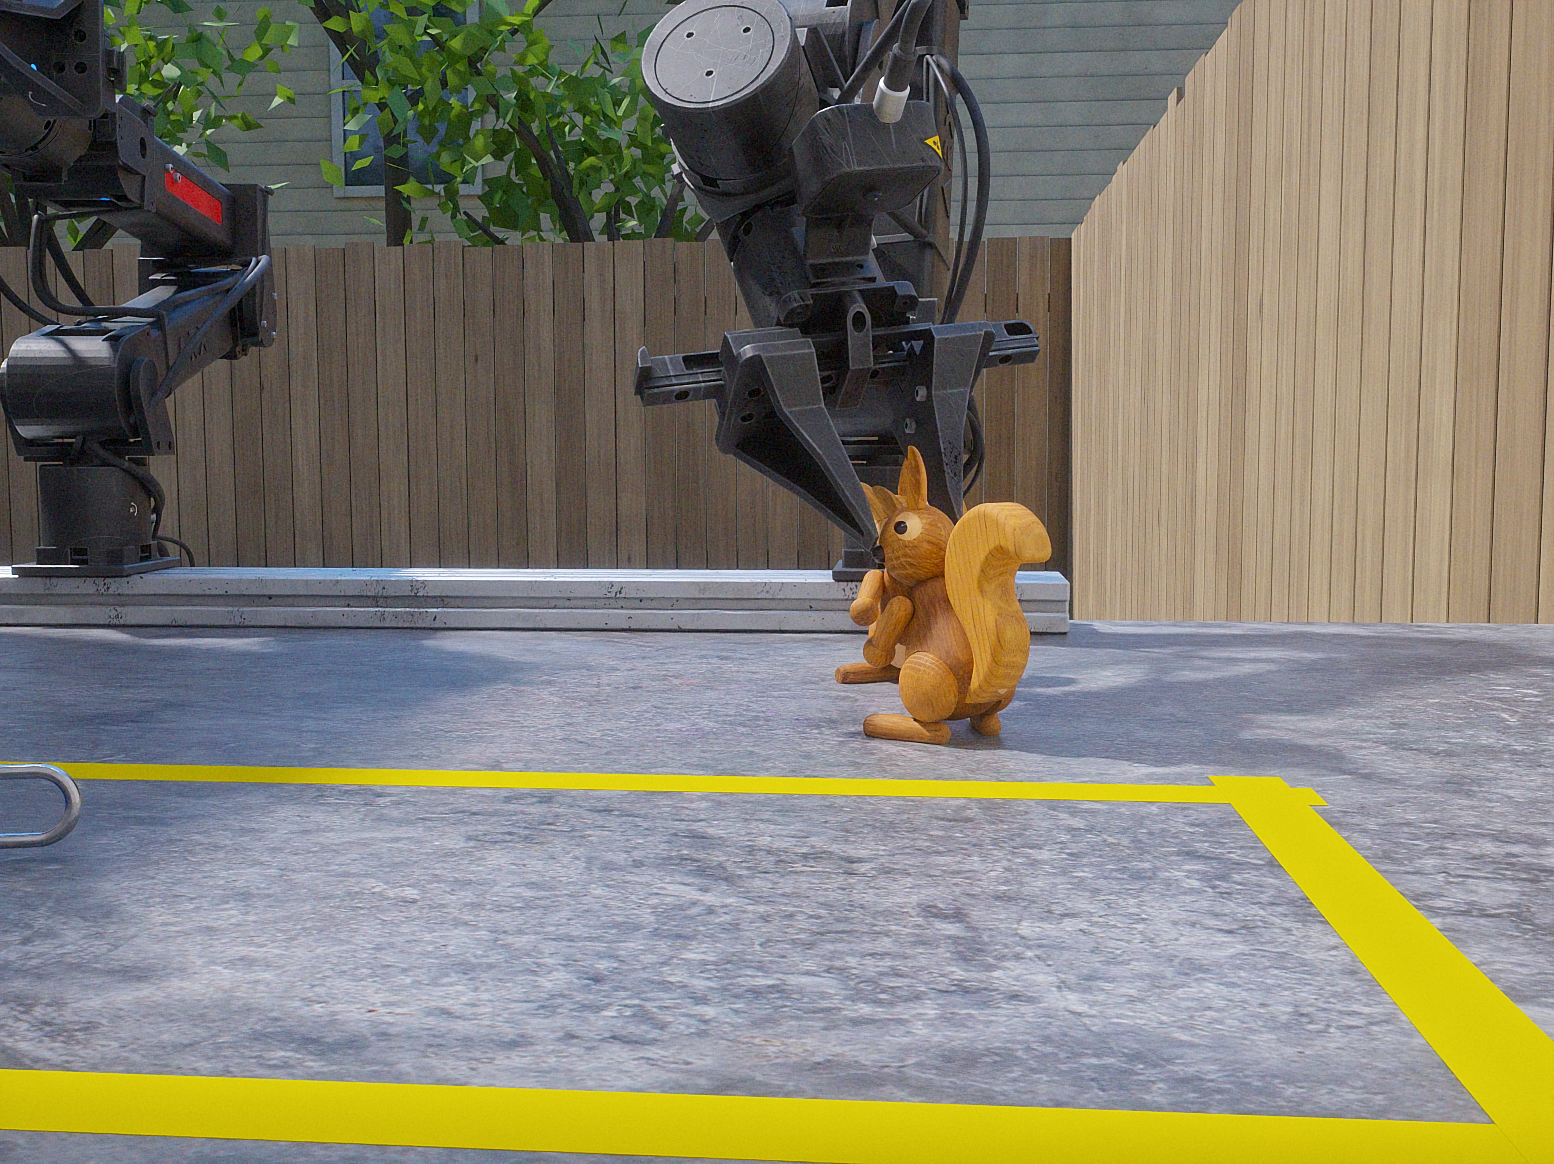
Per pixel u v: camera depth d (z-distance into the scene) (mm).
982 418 7312
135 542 939
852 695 673
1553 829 442
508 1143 247
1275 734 583
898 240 856
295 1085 269
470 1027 296
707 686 698
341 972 326
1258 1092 266
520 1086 269
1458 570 1952
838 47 672
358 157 12270
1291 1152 243
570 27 12059
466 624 904
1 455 7762
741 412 613
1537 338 1704
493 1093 265
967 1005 306
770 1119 255
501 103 7910
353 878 396
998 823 450
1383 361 2277
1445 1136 248
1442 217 2020
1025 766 528
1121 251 5351
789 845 427
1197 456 3831
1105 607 5772
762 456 627
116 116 886
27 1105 261
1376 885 386
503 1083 270
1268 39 3060
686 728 598
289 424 7615
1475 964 329
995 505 548
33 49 733
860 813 462
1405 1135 249
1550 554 1665
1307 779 507
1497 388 1827
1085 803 474
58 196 921
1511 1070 274
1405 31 2181
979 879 393
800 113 617
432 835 438
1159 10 11655
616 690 688
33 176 872
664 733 588
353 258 7514
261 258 1058
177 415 7662
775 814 462
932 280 861
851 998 310
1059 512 7318
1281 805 470
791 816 459
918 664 564
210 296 1096
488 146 7646
